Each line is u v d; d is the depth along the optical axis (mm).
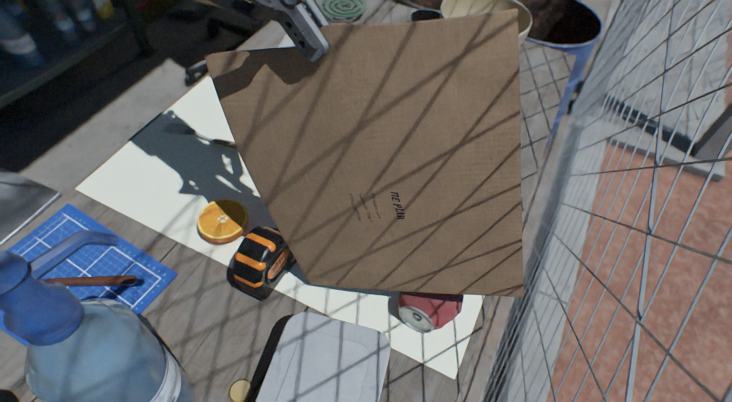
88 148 1819
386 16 1088
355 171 427
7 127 1877
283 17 329
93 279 609
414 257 508
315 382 488
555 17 1751
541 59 1000
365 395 483
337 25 329
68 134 1865
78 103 1986
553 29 1786
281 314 608
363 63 344
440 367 569
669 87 2222
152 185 734
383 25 321
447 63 332
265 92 402
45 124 1897
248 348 578
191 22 2417
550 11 1745
